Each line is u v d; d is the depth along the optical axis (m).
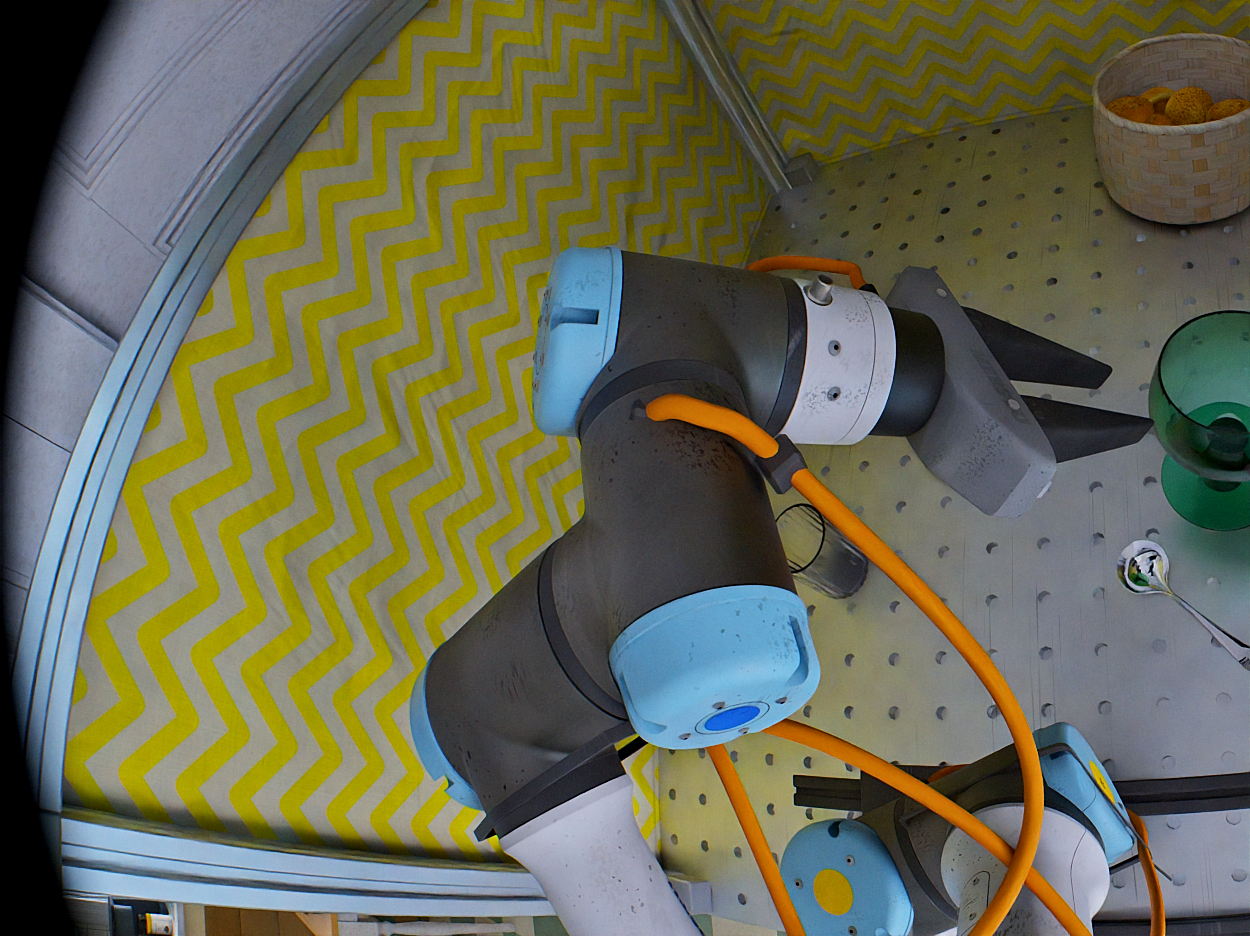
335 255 0.189
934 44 0.758
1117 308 0.767
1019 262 0.799
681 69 0.607
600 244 0.527
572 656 0.134
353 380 0.225
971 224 0.828
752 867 0.550
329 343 0.197
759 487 0.178
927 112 0.865
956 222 0.831
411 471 0.292
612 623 0.134
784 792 0.581
